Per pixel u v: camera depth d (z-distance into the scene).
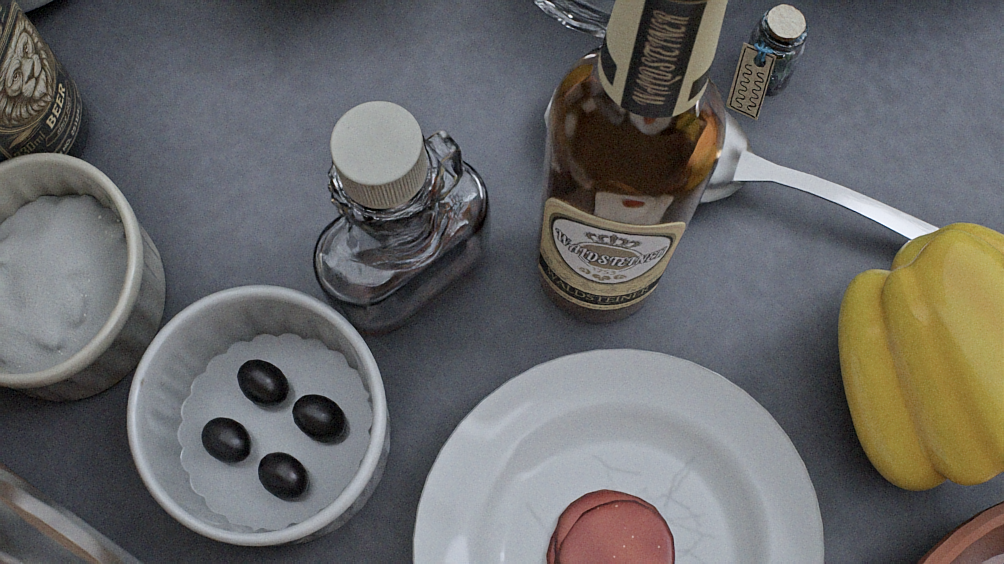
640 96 0.265
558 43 0.461
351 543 0.403
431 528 0.386
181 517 0.360
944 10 0.465
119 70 0.460
